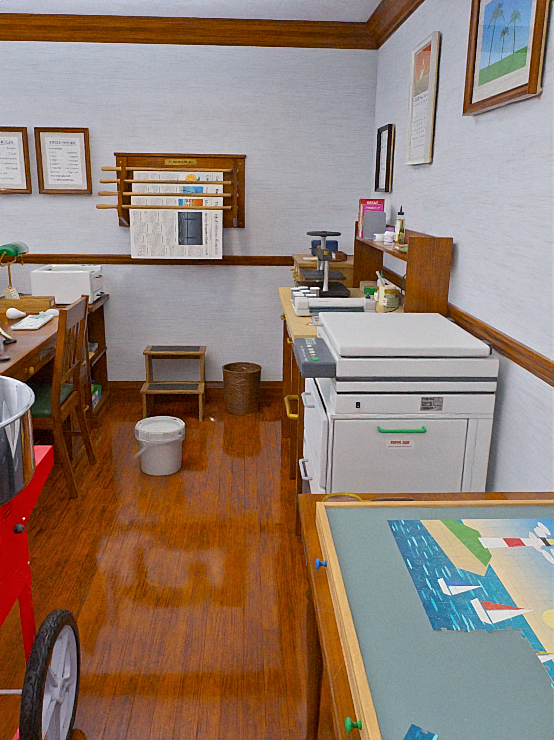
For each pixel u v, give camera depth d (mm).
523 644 979
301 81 3993
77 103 3968
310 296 3057
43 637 1549
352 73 3994
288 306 3114
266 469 3445
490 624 1021
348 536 1281
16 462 1252
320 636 1062
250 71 3964
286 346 3728
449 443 2025
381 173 3754
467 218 2363
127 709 1842
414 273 2468
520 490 1902
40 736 1468
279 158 4111
